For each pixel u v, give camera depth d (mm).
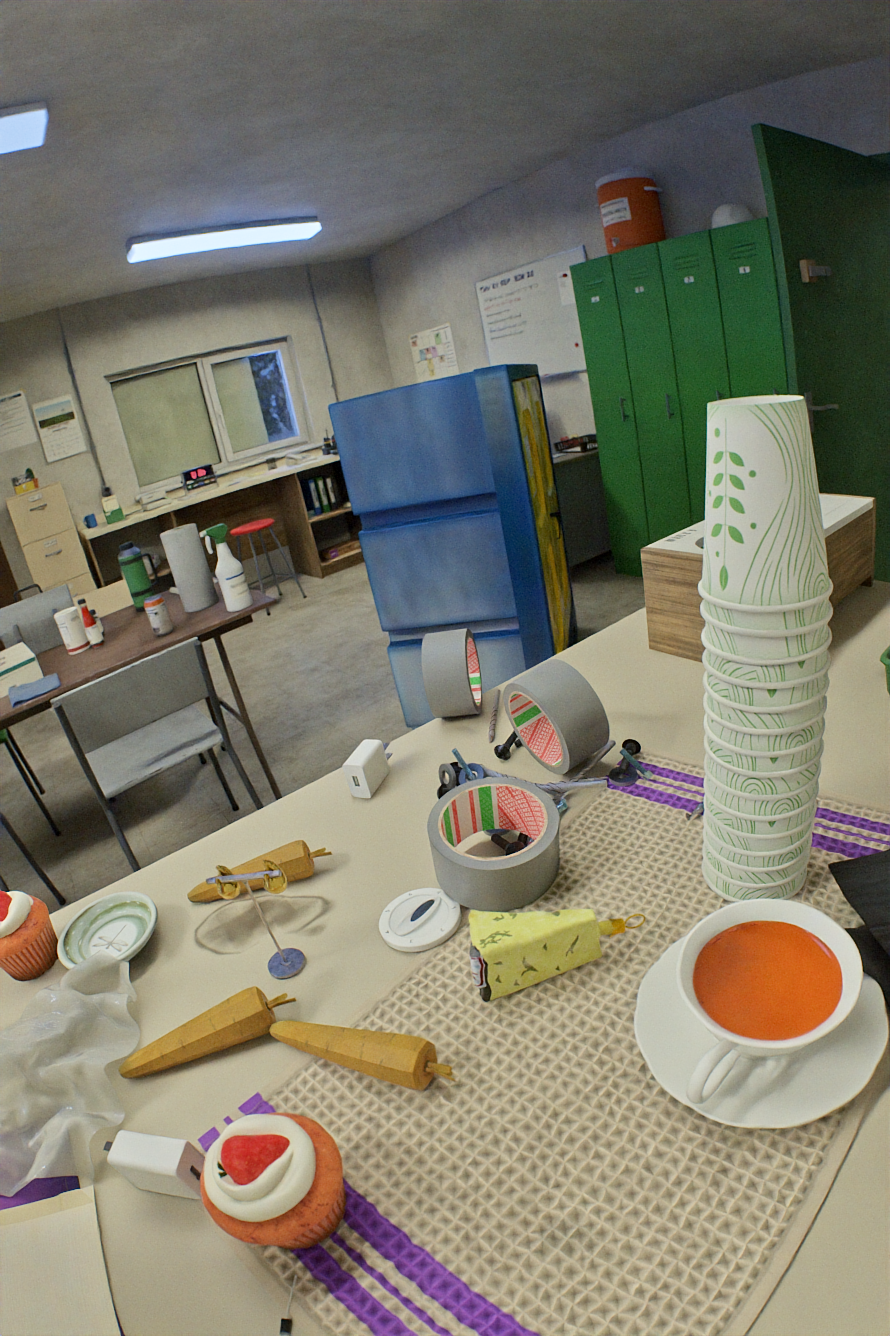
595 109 2565
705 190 2773
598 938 401
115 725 1586
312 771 2463
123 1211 276
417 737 742
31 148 1683
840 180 1890
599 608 3433
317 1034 367
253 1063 376
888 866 412
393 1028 388
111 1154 276
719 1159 265
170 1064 370
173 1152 278
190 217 3059
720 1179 255
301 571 5453
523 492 1817
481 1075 345
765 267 2360
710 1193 250
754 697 355
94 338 4140
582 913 398
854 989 278
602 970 401
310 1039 366
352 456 1869
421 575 1996
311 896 525
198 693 1725
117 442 4450
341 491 5618
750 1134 273
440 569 1976
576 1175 277
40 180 1968
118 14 1116
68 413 4163
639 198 2795
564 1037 359
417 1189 283
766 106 2287
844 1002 276
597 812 555
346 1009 411
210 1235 265
